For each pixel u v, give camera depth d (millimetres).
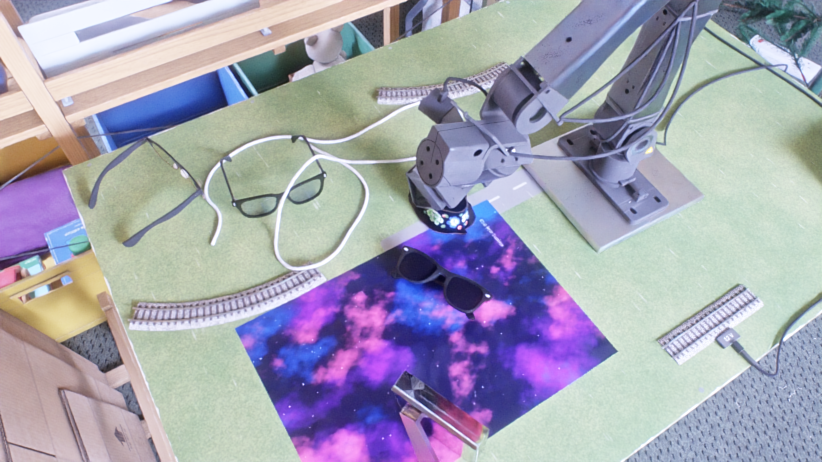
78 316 1532
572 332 827
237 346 804
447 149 682
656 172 973
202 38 1097
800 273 890
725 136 1043
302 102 1065
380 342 812
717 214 947
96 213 920
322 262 872
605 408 769
